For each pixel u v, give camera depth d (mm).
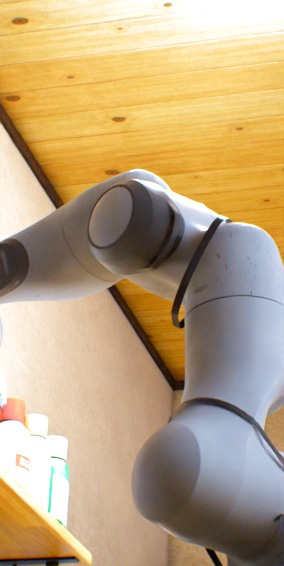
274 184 3793
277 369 1526
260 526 1452
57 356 3795
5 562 2888
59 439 2943
